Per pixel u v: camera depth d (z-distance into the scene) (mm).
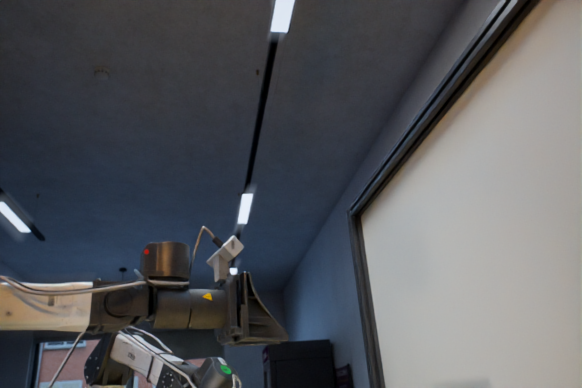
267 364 4512
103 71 2486
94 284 649
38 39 2286
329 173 3835
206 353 6974
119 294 652
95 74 2491
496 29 919
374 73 2715
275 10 1757
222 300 722
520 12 887
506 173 949
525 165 894
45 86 2602
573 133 781
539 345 856
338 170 3798
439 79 2485
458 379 1117
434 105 1153
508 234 942
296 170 3743
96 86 2634
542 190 850
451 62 2364
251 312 739
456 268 1128
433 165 1239
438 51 2495
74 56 2409
